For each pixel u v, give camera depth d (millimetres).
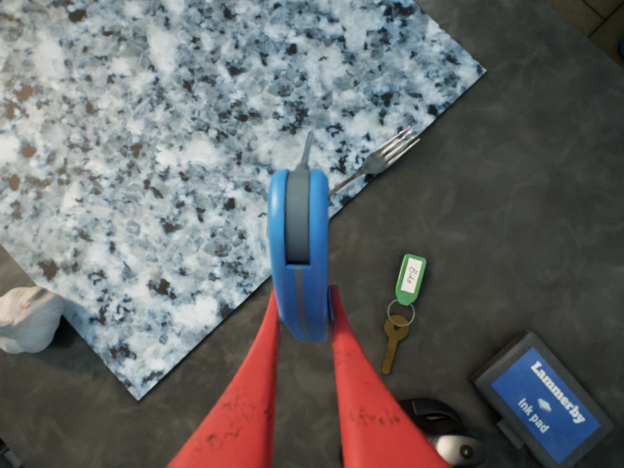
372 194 411
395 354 393
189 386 389
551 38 430
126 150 412
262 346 163
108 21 428
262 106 418
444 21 432
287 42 426
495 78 425
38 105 418
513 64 427
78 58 423
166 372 388
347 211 409
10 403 387
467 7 434
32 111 417
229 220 404
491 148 416
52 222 404
